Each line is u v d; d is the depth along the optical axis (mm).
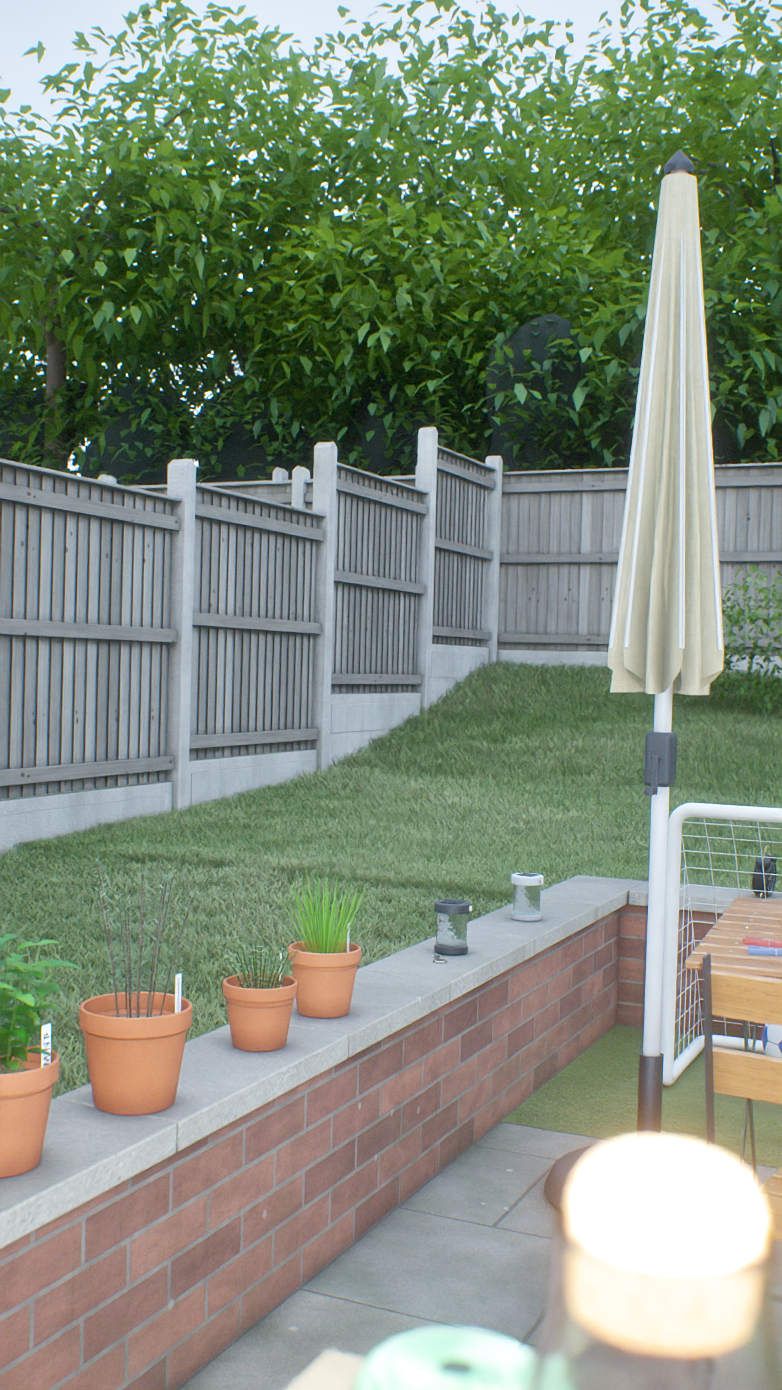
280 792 8047
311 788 8188
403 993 3025
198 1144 2240
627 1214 349
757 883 4455
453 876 5433
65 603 6551
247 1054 2515
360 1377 483
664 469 2961
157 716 7300
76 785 6682
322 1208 2657
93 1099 2196
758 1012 1741
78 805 6650
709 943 2347
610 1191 355
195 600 7586
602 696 10472
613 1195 354
